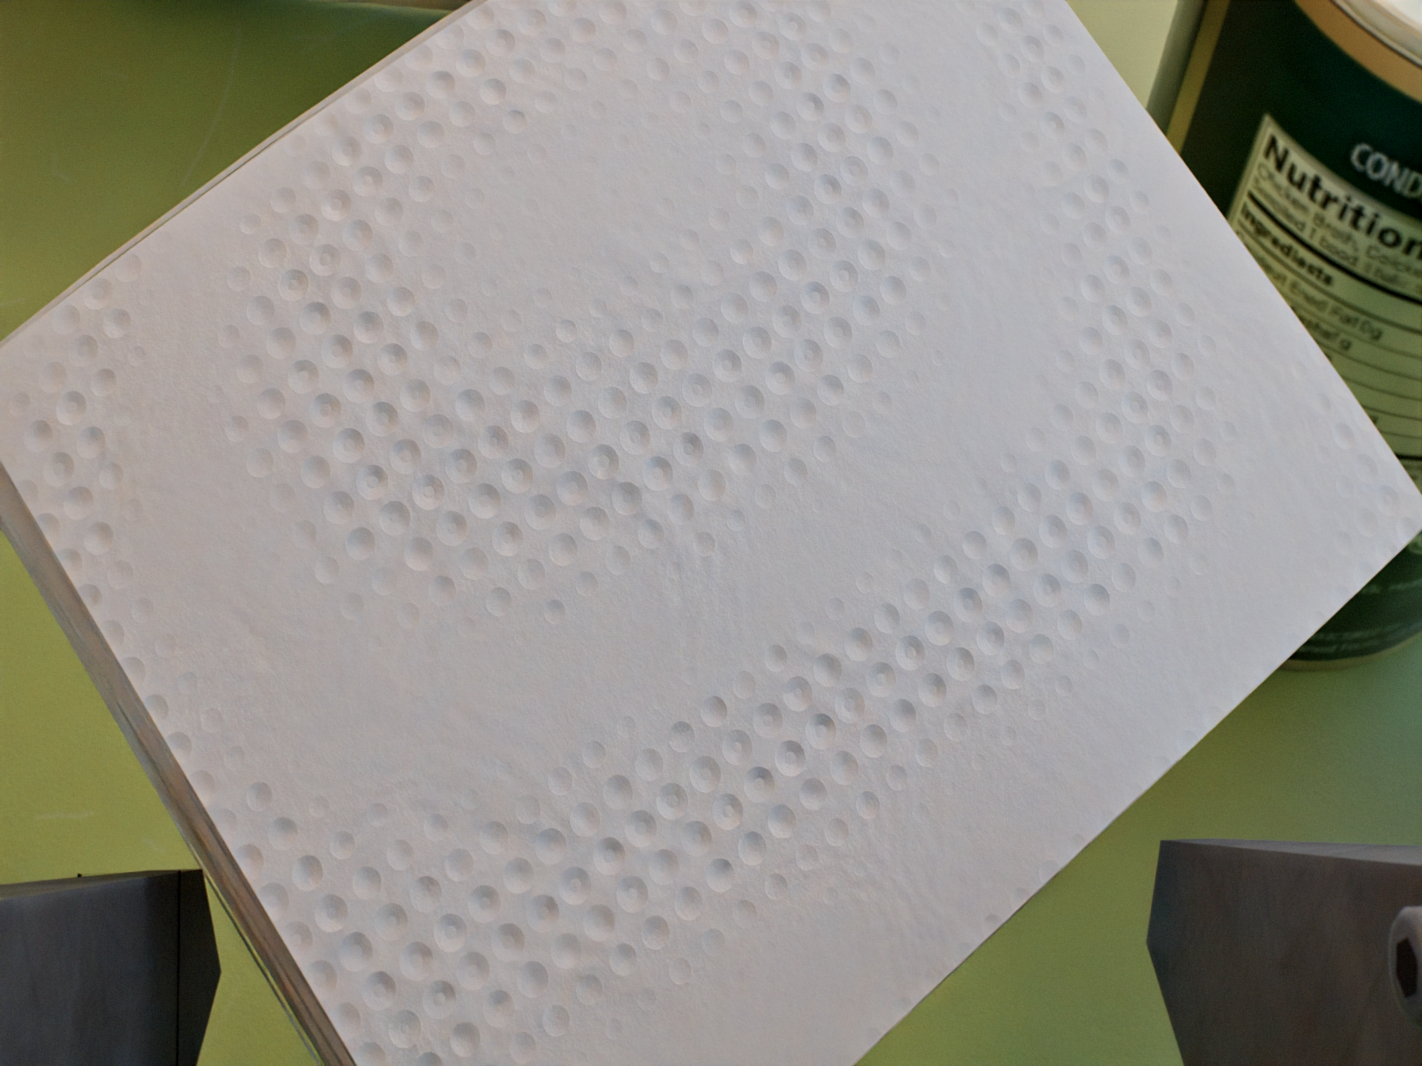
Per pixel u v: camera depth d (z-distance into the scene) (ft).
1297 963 0.413
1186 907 0.503
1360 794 0.978
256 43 1.205
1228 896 0.464
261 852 0.464
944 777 0.498
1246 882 0.449
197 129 1.170
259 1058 0.900
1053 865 0.499
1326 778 0.982
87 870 0.942
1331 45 0.704
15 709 0.982
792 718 0.492
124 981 0.449
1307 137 0.739
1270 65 0.739
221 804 0.465
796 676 0.494
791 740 0.491
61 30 1.206
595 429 0.495
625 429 0.497
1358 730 0.995
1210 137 0.798
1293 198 0.763
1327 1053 0.395
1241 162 0.781
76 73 1.189
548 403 0.495
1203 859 0.486
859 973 0.483
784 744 0.491
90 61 1.194
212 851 0.468
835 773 0.492
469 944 0.466
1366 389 0.811
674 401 0.501
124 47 1.201
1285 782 0.980
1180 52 0.820
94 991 0.426
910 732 0.498
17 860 0.946
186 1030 0.504
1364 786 0.980
